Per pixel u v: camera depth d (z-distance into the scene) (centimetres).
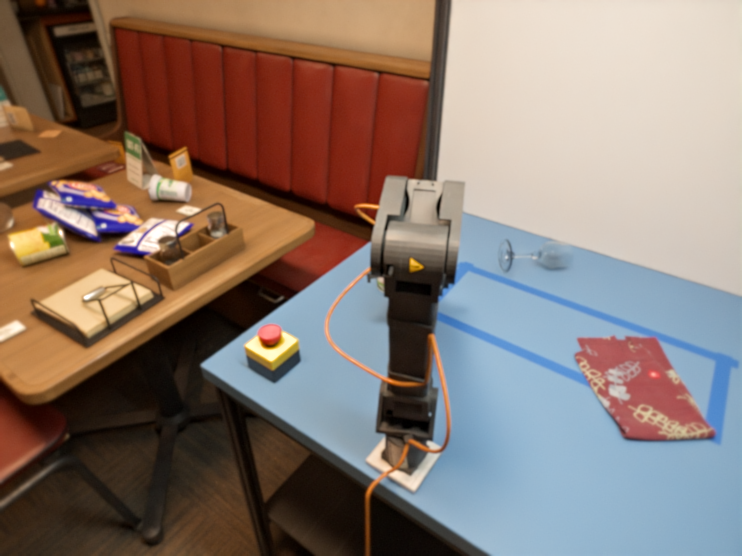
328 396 82.8
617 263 115.7
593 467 71.9
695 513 66.2
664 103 97.1
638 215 109.8
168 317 101.1
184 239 114.4
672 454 73.6
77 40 391.0
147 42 220.7
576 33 100.3
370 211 179.7
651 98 97.9
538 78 108.7
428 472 70.5
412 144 160.3
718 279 106.3
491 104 117.7
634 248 113.8
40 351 91.9
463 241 124.0
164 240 105.6
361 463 72.4
